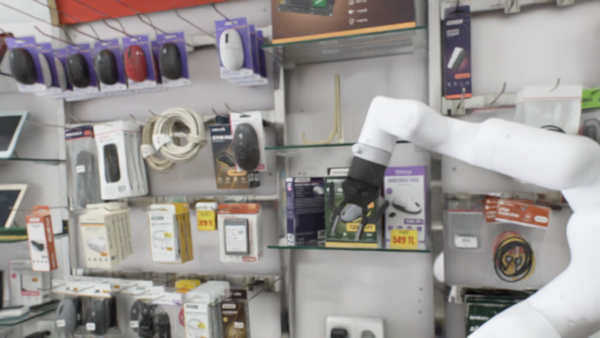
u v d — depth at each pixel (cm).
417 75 105.6
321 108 112.7
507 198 98.6
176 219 110.5
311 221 103.2
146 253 129.6
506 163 63.7
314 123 113.4
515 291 98.9
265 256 118.7
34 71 114.8
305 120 114.1
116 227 119.2
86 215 116.2
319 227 104.4
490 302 95.5
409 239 92.3
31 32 138.7
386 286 109.4
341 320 109.0
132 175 120.5
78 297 130.2
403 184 99.2
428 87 104.9
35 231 118.7
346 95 110.7
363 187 84.2
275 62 112.8
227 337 109.7
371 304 110.7
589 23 95.0
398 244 92.8
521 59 98.9
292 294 116.8
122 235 121.5
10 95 142.0
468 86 99.0
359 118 110.0
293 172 115.6
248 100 118.6
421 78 105.3
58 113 133.3
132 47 111.6
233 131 105.6
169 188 126.6
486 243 102.4
